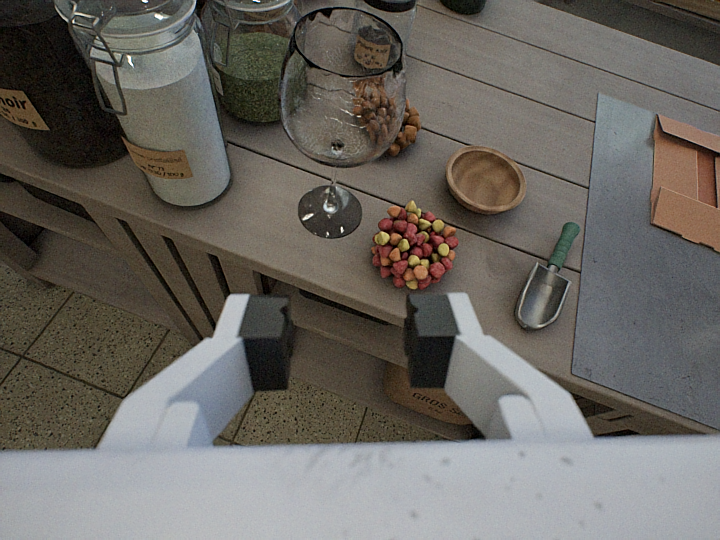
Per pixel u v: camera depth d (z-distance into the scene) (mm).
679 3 1472
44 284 1137
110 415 1040
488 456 57
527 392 75
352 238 479
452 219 512
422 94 612
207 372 79
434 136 575
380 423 1120
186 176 414
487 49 686
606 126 634
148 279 758
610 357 452
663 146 626
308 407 1113
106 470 54
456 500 51
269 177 503
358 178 522
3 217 1009
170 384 75
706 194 593
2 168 471
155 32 290
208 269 612
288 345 103
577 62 704
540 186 558
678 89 709
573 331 462
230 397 89
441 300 98
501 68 667
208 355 82
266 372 93
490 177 542
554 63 694
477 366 85
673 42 1733
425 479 53
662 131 643
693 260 533
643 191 579
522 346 445
